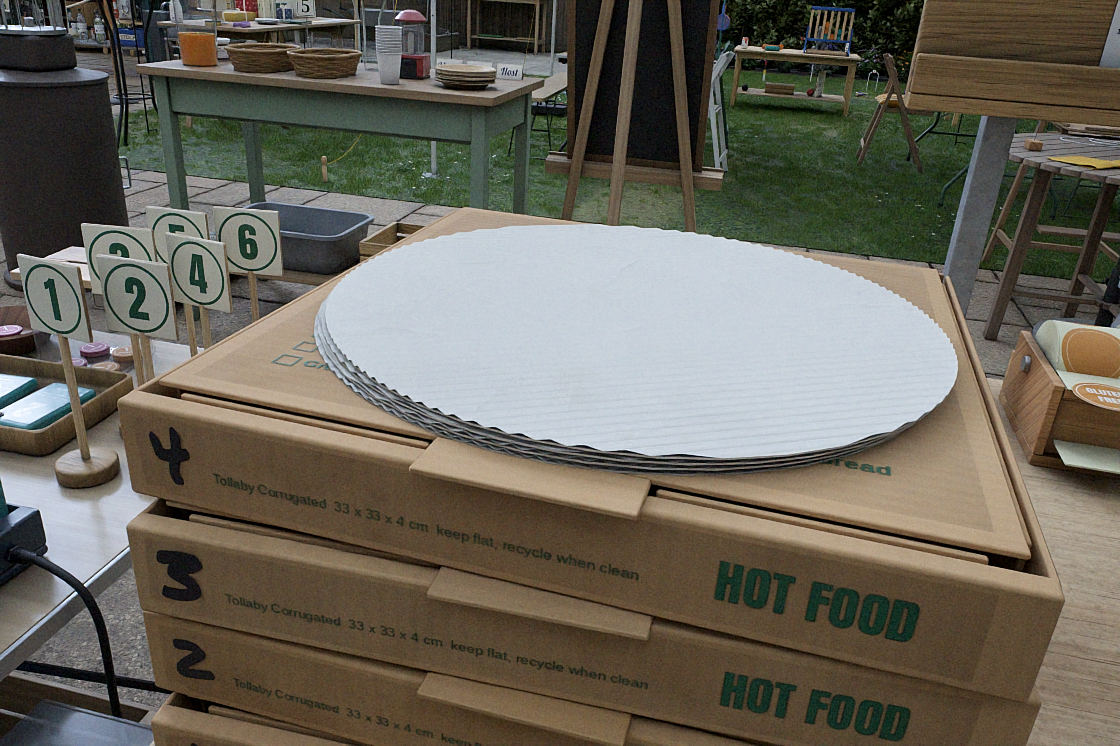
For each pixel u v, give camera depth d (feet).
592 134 9.396
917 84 2.276
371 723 1.166
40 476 2.785
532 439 0.994
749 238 15.173
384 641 1.102
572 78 9.068
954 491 0.995
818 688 0.984
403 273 1.489
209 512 1.147
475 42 49.157
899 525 0.925
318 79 8.923
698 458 0.978
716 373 1.180
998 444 1.160
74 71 10.567
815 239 15.374
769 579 0.931
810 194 18.801
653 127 9.183
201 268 2.821
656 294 1.464
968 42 2.261
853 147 24.176
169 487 1.139
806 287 1.543
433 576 1.063
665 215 16.404
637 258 1.646
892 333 1.361
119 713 2.428
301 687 1.175
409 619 1.078
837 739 1.007
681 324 1.341
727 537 0.927
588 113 9.113
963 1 2.228
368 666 1.131
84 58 33.784
